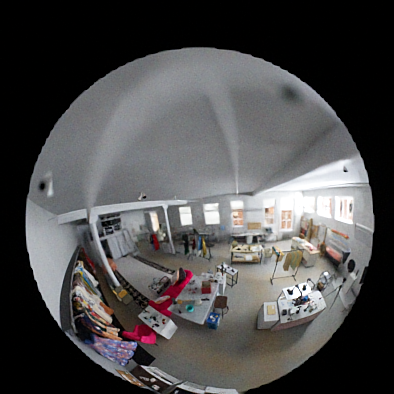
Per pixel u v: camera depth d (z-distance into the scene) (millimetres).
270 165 1379
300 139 373
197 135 695
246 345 780
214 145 901
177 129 567
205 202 8244
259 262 4328
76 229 3417
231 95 205
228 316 1933
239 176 2336
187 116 426
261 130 519
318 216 2915
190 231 9543
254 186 4015
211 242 8413
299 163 779
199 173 1930
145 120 357
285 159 979
